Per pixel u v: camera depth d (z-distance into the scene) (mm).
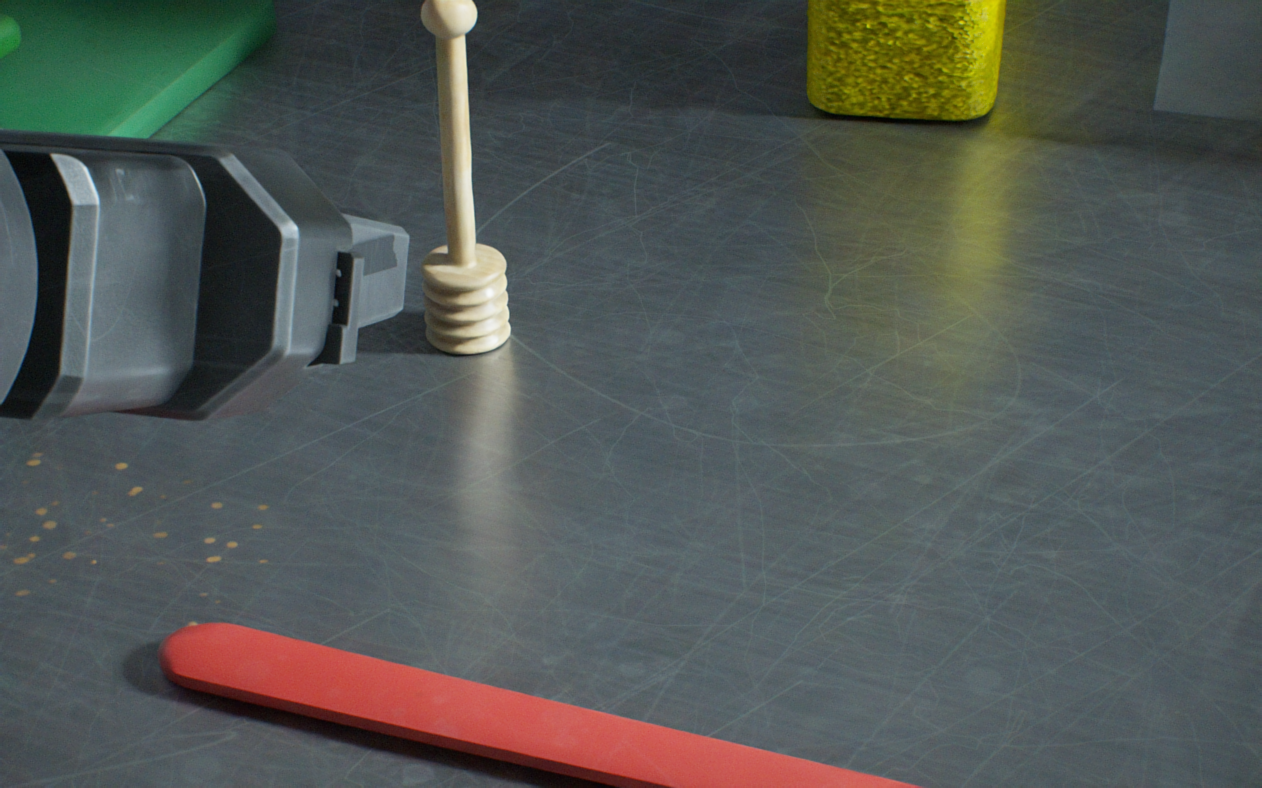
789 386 741
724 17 902
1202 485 703
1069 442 719
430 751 633
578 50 887
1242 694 641
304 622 669
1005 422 726
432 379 747
